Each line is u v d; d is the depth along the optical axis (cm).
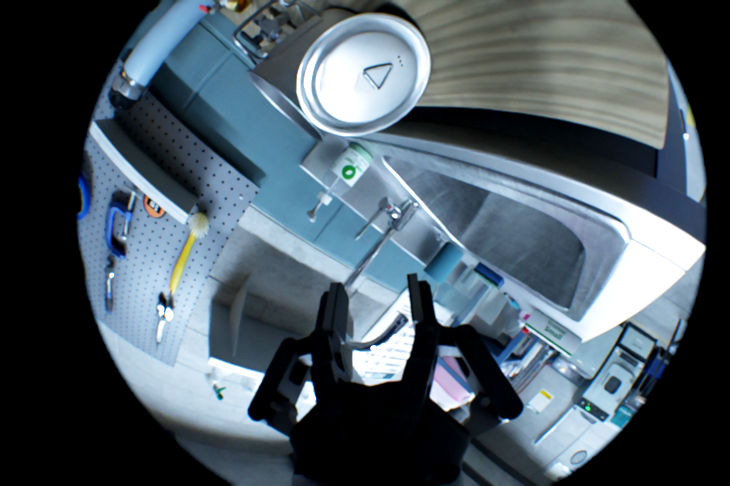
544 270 47.0
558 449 144.1
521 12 7.1
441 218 59.3
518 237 55.8
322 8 15.7
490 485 117.8
